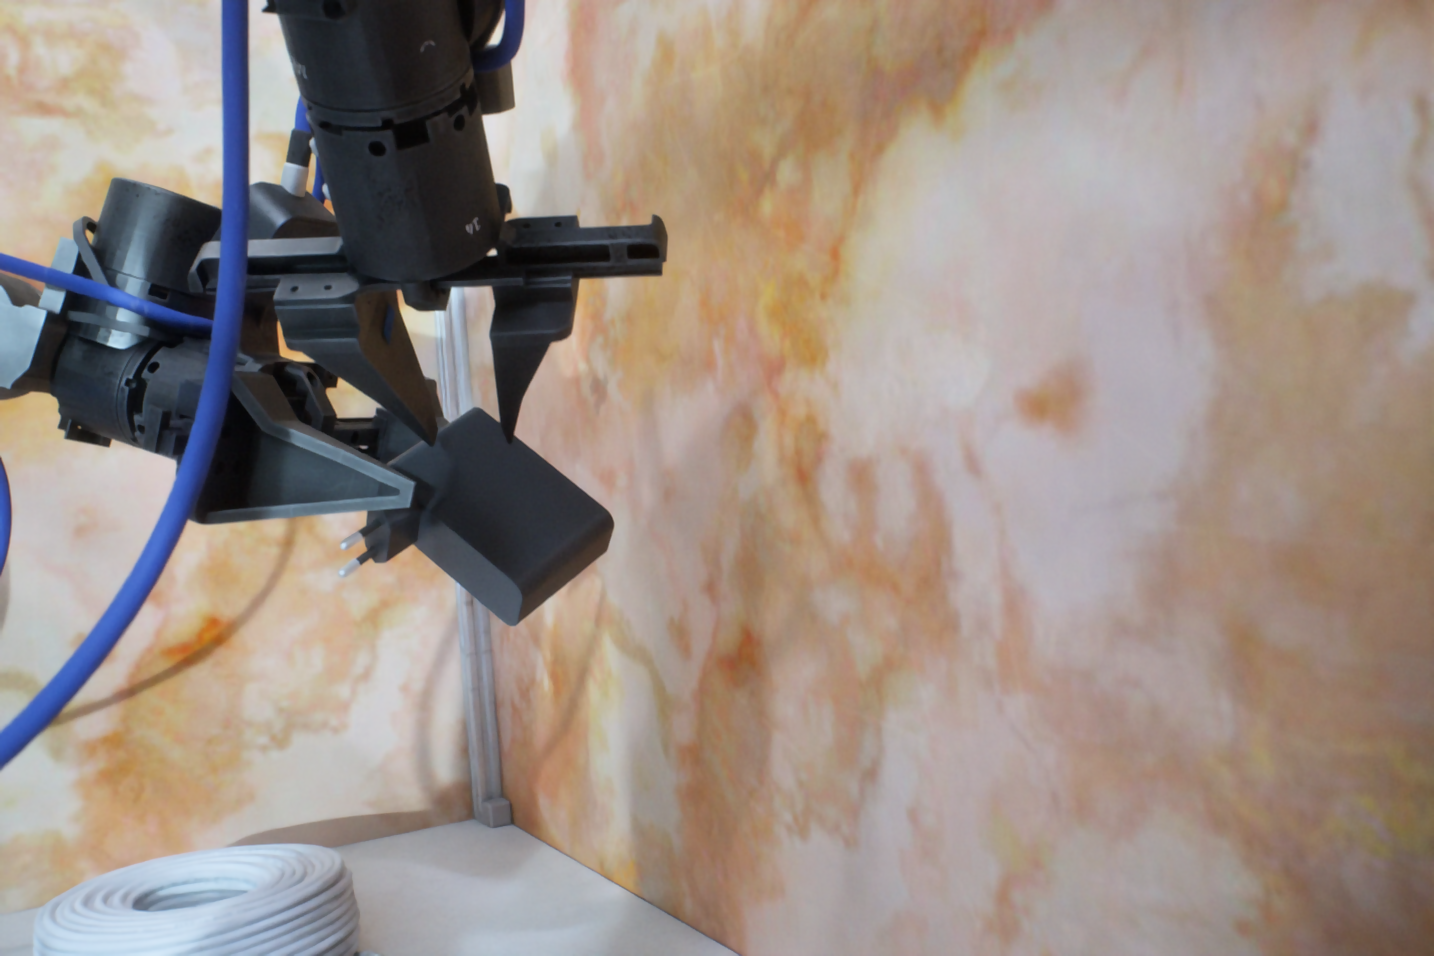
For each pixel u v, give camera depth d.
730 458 0.733
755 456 0.710
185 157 1.002
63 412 0.632
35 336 0.603
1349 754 0.417
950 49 0.553
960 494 0.569
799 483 0.676
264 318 0.619
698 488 0.767
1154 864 0.490
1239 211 0.437
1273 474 0.434
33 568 0.950
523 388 0.526
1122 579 0.493
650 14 0.775
